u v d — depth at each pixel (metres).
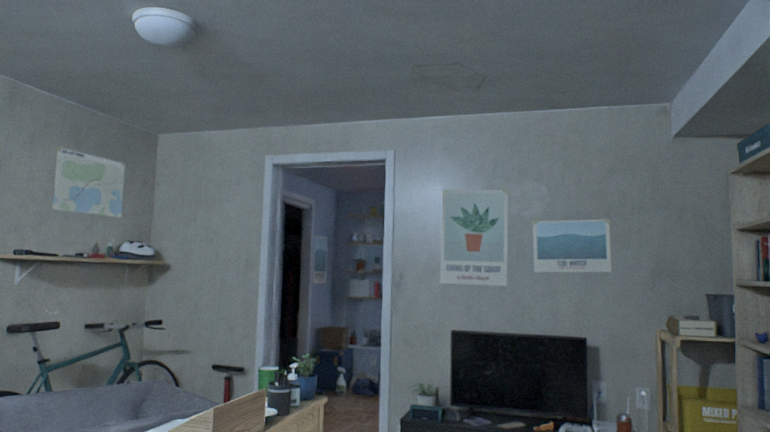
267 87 2.932
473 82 2.765
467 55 2.426
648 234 2.940
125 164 3.712
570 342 2.832
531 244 3.125
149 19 2.063
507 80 2.721
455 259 3.250
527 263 3.120
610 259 2.984
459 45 2.323
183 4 2.023
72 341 3.268
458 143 3.327
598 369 2.939
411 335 3.280
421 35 2.236
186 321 3.780
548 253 3.089
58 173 3.179
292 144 3.682
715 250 2.830
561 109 3.160
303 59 2.528
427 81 2.771
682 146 2.937
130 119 3.643
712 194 2.865
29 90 2.993
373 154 3.478
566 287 3.039
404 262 3.346
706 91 2.351
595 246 3.016
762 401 2.231
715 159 2.879
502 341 2.938
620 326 2.930
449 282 3.245
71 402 2.265
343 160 3.546
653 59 2.397
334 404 5.123
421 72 2.650
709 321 2.513
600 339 2.954
